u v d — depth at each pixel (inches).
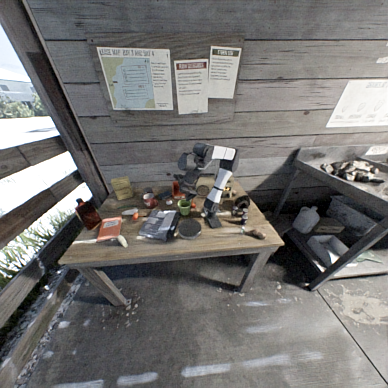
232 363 33.49
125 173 47.40
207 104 37.09
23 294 31.57
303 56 33.36
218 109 38.01
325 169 42.00
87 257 26.35
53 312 38.21
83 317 41.45
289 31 30.72
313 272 50.87
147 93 34.70
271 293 45.58
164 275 51.15
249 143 44.75
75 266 27.71
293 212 65.96
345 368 32.49
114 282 49.50
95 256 26.49
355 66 35.29
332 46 32.73
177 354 34.89
